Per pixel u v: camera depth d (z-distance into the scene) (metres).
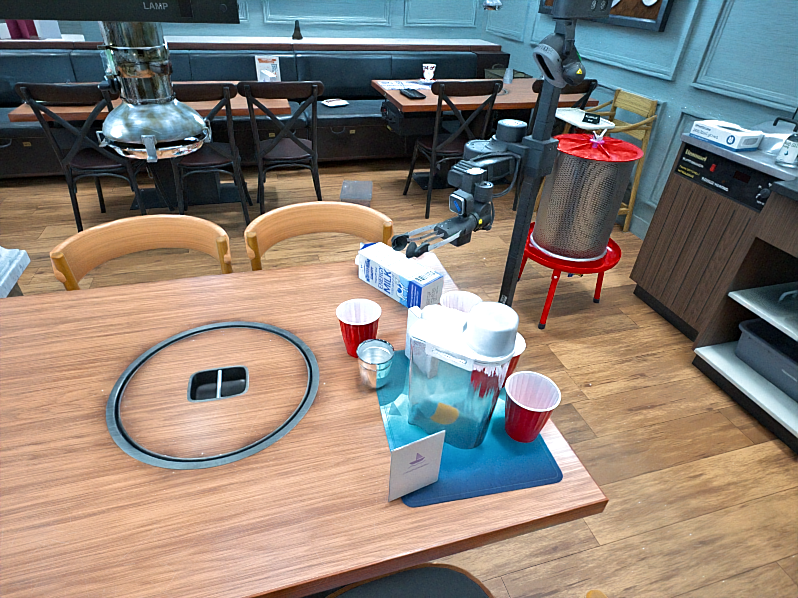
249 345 1.032
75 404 0.875
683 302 2.254
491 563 1.387
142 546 0.668
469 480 0.774
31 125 3.261
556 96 1.223
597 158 1.900
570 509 0.741
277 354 1.011
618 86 3.227
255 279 1.248
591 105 3.316
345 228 1.606
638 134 2.980
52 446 0.798
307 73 4.050
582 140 2.054
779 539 1.483
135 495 0.731
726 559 1.425
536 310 2.456
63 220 3.081
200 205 3.355
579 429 1.815
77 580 0.628
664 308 2.430
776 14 2.228
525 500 0.750
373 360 0.963
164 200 3.197
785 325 1.721
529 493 0.761
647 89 2.998
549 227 2.227
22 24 3.637
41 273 2.557
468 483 0.769
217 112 2.565
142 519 0.700
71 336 1.031
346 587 0.920
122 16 0.470
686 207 2.171
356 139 3.967
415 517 0.720
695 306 2.192
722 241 2.021
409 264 1.183
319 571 0.650
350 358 1.008
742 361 2.005
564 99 3.294
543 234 2.208
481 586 0.932
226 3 0.487
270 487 0.751
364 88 4.232
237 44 3.977
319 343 1.045
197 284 1.217
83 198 3.374
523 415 0.791
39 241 2.842
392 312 1.151
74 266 1.316
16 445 0.797
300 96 2.663
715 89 2.535
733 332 2.078
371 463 0.795
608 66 3.292
